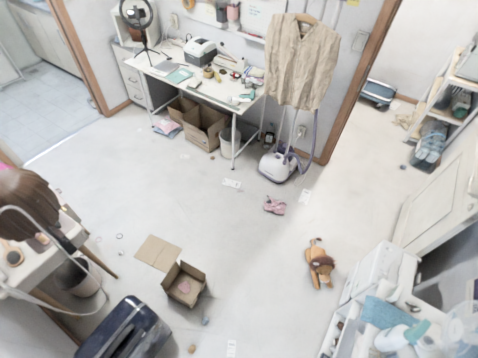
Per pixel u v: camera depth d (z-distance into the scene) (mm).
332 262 1816
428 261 1847
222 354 1620
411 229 1869
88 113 2993
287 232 2163
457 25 2696
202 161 2612
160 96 2939
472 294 1266
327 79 1605
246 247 2065
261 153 2719
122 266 1929
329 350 1608
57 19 2211
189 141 2782
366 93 3267
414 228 1825
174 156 2637
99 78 2662
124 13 2268
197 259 1987
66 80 3382
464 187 1430
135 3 2400
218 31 2306
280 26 1576
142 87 2506
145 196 2322
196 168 2551
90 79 2585
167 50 2488
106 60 2638
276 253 2045
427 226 1636
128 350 1146
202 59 2275
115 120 2938
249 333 1697
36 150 2604
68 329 1666
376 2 1567
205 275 1764
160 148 2698
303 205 2338
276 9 1893
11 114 2922
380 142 2908
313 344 1675
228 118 2887
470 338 835
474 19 2601
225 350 1634
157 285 1857
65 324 1682
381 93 3279
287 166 2364
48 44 3155
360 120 3138
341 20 1729
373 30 1657
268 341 1674
